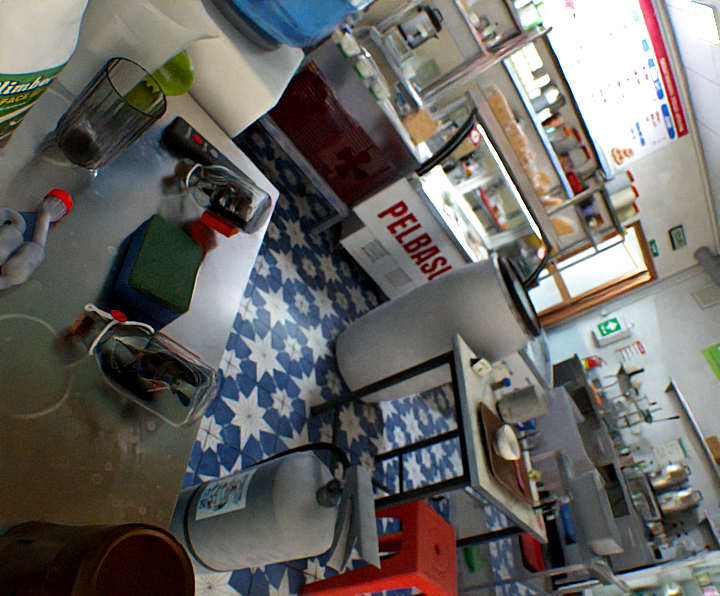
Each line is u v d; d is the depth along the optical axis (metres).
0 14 0.245
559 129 4.141
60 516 0.279
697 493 3.896
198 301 0.486
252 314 1.931
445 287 2.094
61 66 0.320
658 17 3.624
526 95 3.872
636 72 3.950
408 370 1.781
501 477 1.426
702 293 5.111
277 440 1.723
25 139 0.376
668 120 4.229
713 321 4.838
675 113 4.177
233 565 0.871
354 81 2.130
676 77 3.955
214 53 0.626
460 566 2.129
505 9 3.683
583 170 4.658
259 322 1.948
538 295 6.539
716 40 3.017
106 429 0.336
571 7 3.628
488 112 2.596
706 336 4.787
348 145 2.454
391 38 3.634
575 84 3.865
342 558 0.748
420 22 3.474
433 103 4.261
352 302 2.785
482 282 2.004
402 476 2.086
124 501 0.322
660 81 3.985
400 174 2.452
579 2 3.596
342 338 2.377
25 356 0.306
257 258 2.140
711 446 3.919
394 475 2.319
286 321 2.120
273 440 1.705
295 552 0.796
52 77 0.324
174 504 0.357
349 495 0.796
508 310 1.949
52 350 0.326
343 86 2.147
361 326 2.303
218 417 1.530
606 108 4.198
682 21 3.415
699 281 5.253
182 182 0.546
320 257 2.686
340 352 2.333
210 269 0.524
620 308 5.738
